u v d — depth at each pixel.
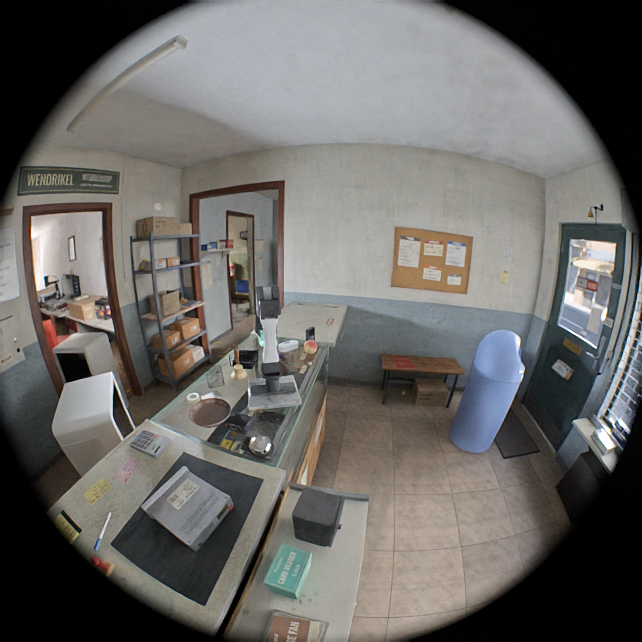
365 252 2.305
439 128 1.395
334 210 2.246
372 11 0.398
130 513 0.364
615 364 0.725
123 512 0.357
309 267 2.472
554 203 1.480
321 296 2.534
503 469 1.310
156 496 0.407
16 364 0.755
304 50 0.707
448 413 2.133
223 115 1.345
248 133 1.742
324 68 0.867
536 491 0.976
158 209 2.233
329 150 2.065
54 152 0.779
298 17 0.462
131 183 1.753
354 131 1.728
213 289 3.610
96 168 1.280
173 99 0.962
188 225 2.440
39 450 0.804
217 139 1.778
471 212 1.934
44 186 0.812
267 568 0.376
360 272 2.374
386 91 1.046
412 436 1.883
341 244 2.333
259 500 0.516
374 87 1.021
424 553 0.845
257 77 0.926
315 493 0.491
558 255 1.569
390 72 0.839
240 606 0.249
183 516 0.381
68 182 1.035
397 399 2.437
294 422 0.857
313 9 0.413
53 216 2.549
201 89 0.942
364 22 0.476
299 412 0.947
